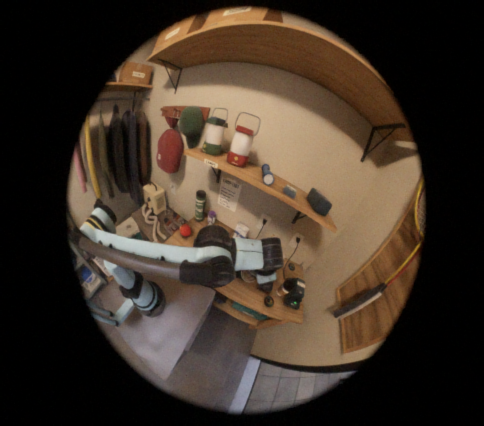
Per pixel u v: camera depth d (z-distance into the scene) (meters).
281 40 0.142
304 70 0.254
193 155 0.428
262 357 0.525
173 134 0.564
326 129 0.388
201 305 0.417
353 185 0.433
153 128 0.713
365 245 0.328
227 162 0.451
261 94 0.418
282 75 0.335
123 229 0.825
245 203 0.723
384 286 0.134
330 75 0.195
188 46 0.195
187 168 0.766
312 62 0.186
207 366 0.486
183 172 0.796
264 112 0.459
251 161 0.597
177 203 0.984
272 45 0.180
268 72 0.346
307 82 0.312
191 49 0.222
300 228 0.660
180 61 0.312
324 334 0.287
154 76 0.450
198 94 0.494
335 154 0.419
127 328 0.159
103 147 0.305
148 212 0.818
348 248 0.441
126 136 0.532
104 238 0.078
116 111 0.313
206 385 0.319
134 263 0.065
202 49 0.236
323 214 0.375
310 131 0.425
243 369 0.538
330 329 0.278
